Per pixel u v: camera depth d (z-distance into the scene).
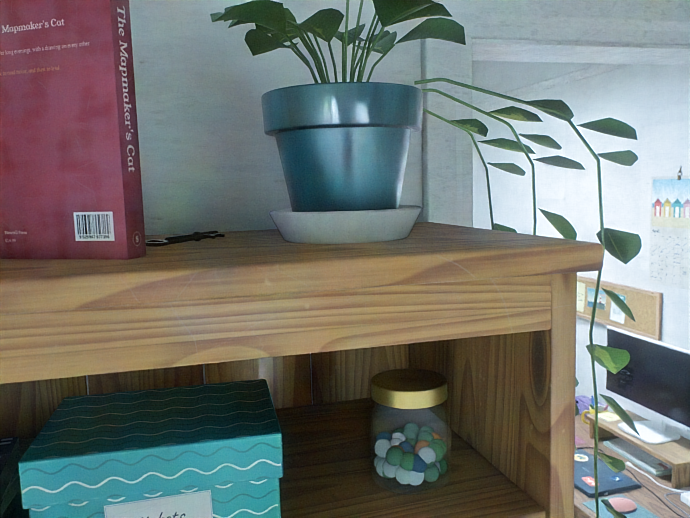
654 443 2.346
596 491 0.531
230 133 0.690
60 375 0.364
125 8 0.412
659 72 2.499
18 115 0.427
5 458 0.472
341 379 0.715
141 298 0.357
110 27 0.399
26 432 0.634
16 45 0.421
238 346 0.389
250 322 0.389
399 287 0.412
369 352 0.720
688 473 2.222
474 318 0.429
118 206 0.414
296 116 0.472
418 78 0.739
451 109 0.735
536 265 0.421
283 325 0.395
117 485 0.415
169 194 0.680
